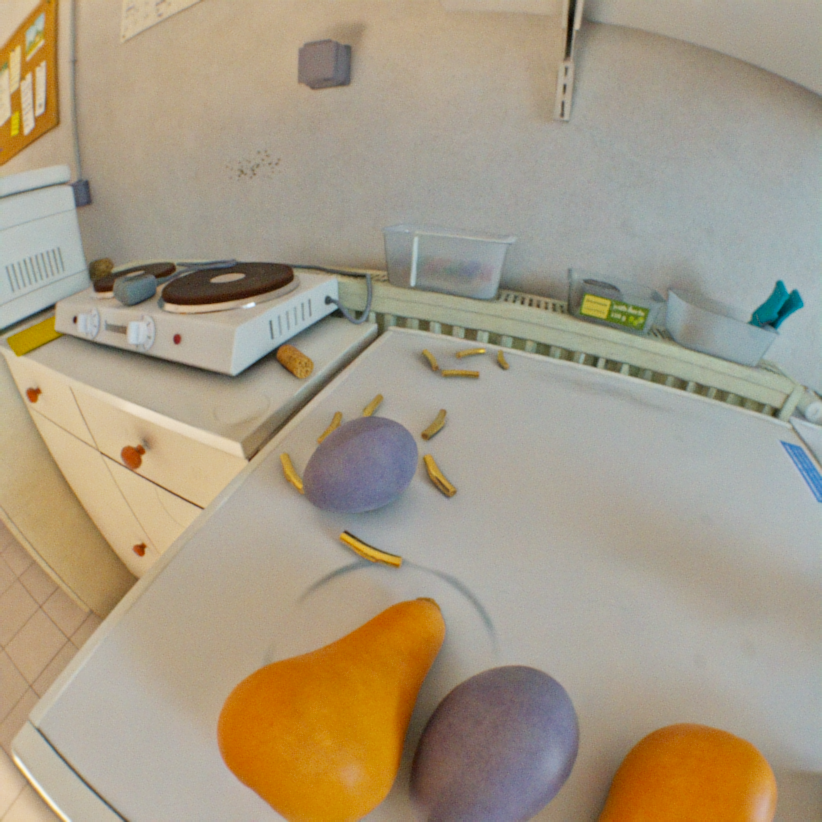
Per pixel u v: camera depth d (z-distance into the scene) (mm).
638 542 229
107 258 717
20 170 724
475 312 478
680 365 414
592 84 347
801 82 210
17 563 885
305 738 85
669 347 407
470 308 475
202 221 643
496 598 197
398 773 119
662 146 358
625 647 167
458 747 95
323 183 539
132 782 92
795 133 264
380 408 350
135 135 569
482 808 79
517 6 292
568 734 96
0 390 490
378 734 96
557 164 423
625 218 430
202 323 352
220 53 439
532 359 460
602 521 246
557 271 504
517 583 206
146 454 387
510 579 208
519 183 455
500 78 380
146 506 486
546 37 328
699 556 216
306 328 498
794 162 285
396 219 539
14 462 540
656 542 229
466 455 301
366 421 230
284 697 96
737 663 147
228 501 243
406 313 510
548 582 206
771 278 382
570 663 163
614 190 415
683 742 86
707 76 280
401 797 110
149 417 330
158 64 466
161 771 101
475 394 380
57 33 431
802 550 208
